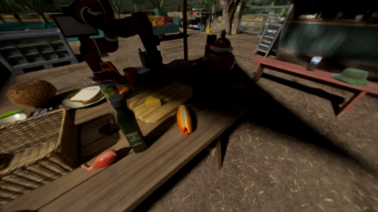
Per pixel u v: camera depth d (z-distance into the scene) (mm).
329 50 3375
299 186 979
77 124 509
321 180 1013
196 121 518
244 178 1027
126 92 689
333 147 1253
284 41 4022
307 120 1563
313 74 1607
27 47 2682
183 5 2347
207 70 465
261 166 1106
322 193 941
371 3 3738
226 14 6464
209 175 1048
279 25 3131
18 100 527
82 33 1036
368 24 2773
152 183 333
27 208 292
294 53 3947
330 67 2990
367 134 1382
